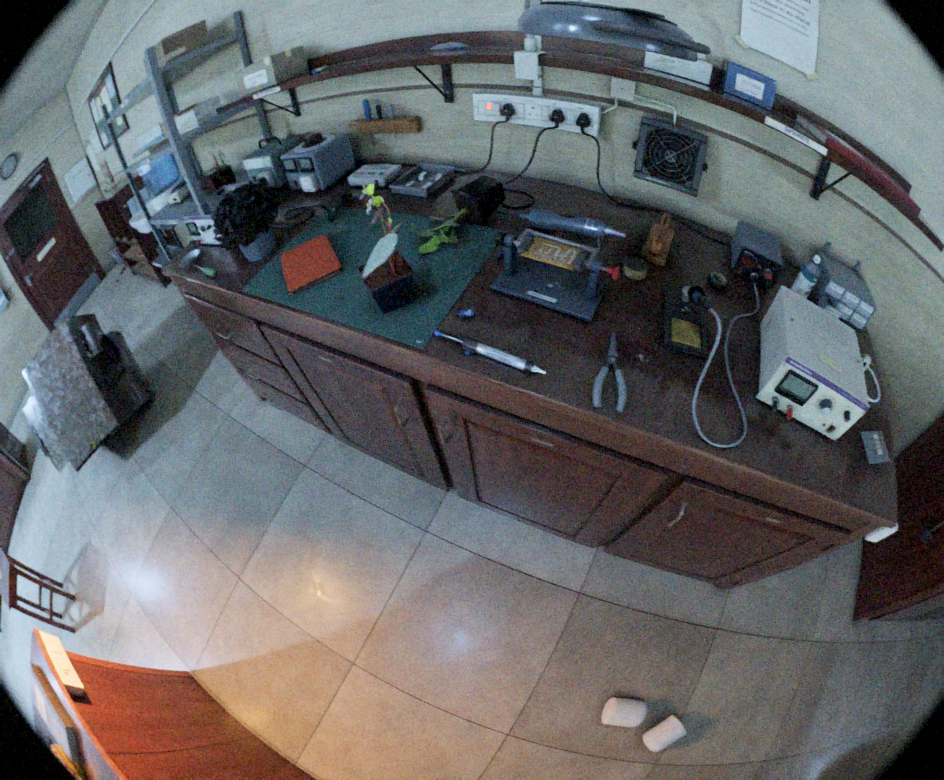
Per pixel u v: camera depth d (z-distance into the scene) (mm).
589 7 184
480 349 661
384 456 1343
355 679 1025
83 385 1202
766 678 827
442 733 903
